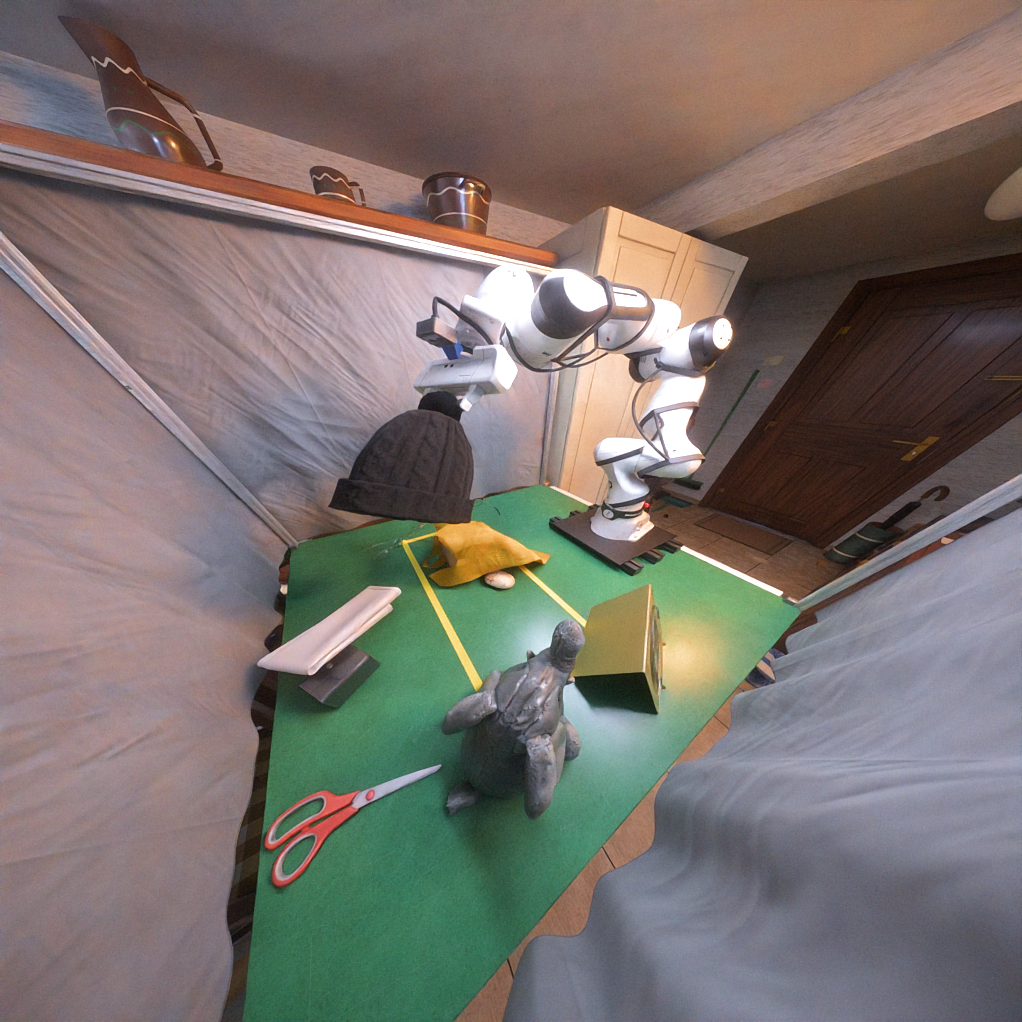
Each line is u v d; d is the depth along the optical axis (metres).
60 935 0.182
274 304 0.535
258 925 0.266
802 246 1.225
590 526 0.881
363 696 0.454
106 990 0.186
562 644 0.322
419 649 0.531
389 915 0.271
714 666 0.499
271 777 0.364
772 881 0.174
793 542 2.082
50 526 0.292
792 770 0.222
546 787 0.249
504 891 0.283
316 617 0.601
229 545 0.564
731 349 1.989
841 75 0.517
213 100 0.561
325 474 0.784
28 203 0.363
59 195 0.372
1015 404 1.223
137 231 0.416
